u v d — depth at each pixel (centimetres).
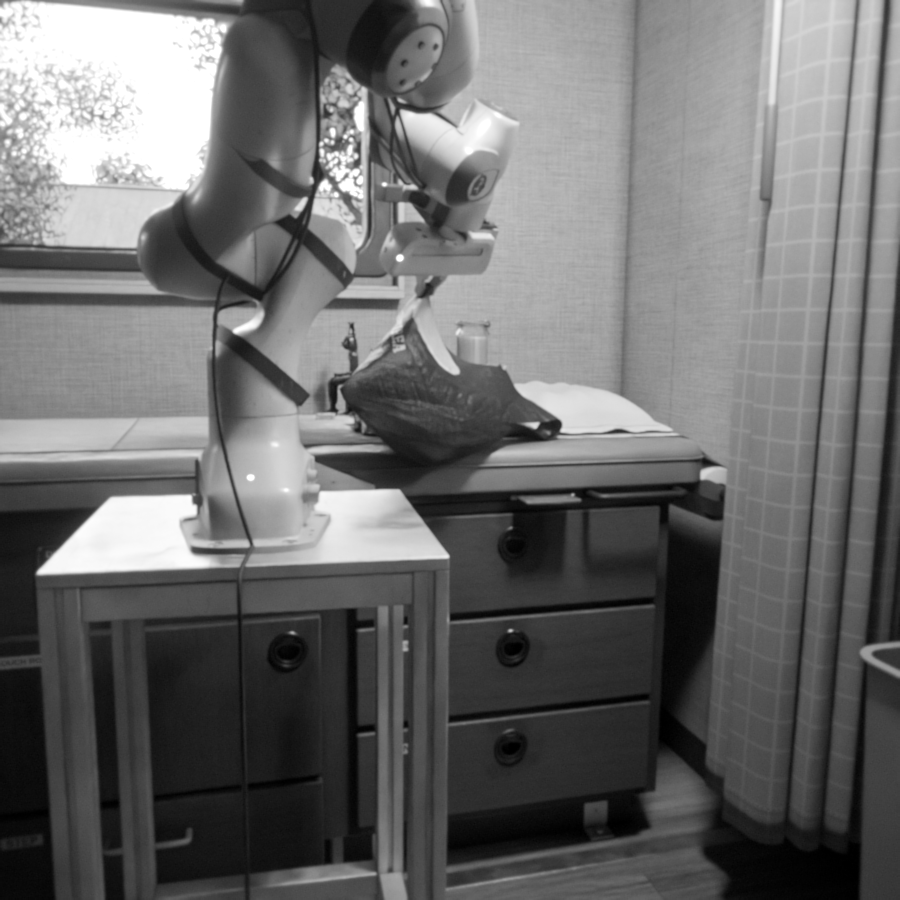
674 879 155.2
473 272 140.2
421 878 97.2
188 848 141.3
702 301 184.9
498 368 148.4
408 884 100.1
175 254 94.4
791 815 138.5
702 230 184.1
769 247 130.9
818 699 132.3
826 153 121.9
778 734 135.0
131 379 192.4
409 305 139.7
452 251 134.3
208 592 87.9
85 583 85.2
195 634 136.5
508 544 150.5
